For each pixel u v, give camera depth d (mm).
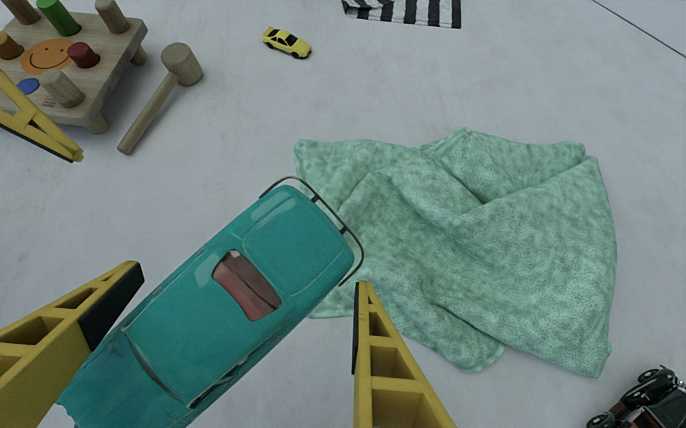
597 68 498
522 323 305
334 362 323
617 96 474
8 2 428
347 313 339
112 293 113
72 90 380
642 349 330
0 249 370
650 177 416
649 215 394
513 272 327
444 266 361
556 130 447
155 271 360
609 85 483
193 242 375
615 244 338
